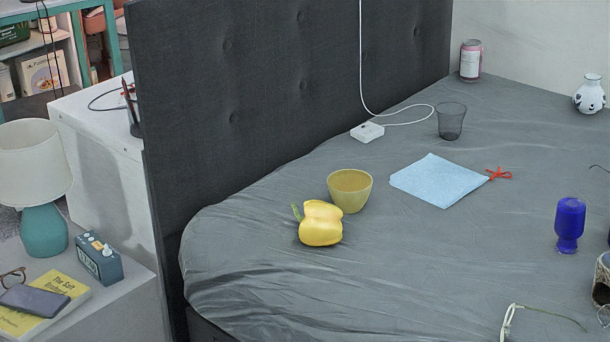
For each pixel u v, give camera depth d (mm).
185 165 1833
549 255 1655
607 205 1805
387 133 2136
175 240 1941
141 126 1776
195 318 1950
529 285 1574
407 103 2289
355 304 1547
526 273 1607
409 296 1553
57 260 1949
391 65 2288
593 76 2179
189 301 1892
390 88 2322
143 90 1721
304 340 1602
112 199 2029
